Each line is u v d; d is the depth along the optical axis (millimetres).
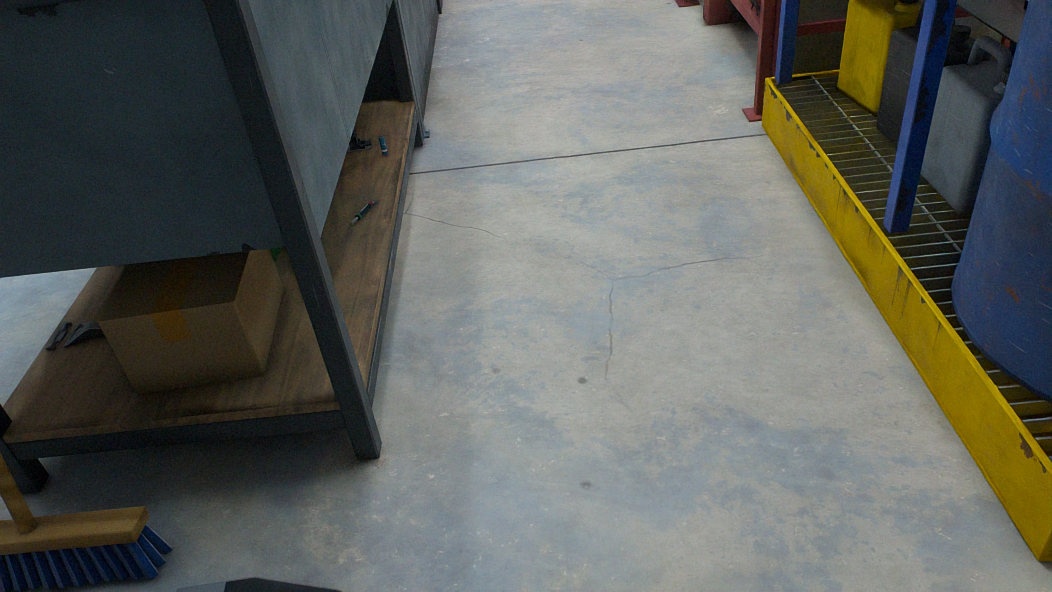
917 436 1311
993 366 1257
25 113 1043
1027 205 1096
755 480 1275
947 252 1500
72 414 1359
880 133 1876
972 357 1245
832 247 1749
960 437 1295
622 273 1753
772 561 1158
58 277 1985
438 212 2044
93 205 1126
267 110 1010
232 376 1382
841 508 1217
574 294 1711
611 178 2090
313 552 1254
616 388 1472
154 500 1373
